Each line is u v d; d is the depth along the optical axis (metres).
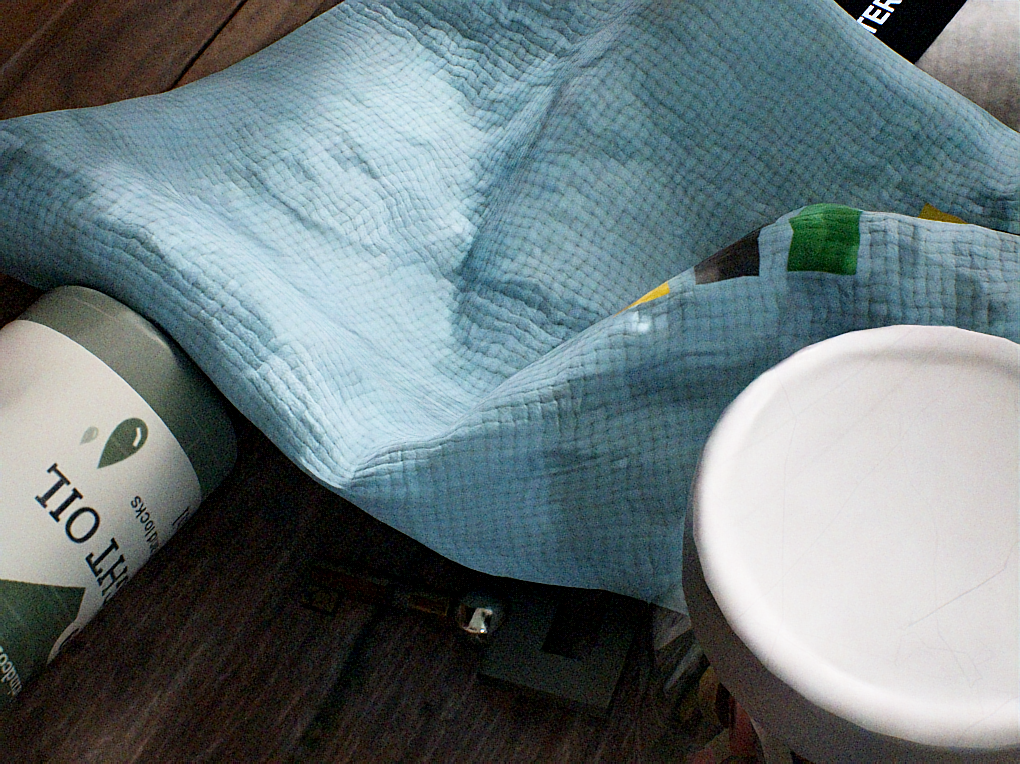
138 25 0.499
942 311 0.341
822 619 0.261
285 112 0.457
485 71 0.480
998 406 0.280
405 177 0.455
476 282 0.435
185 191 0.426
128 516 0.374
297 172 0.446
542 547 0.369
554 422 0.351
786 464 0.274
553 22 0.475
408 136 0.463
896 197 0.450
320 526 0.414
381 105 0.467
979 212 0.449
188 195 0.426
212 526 0.414
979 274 0.344
